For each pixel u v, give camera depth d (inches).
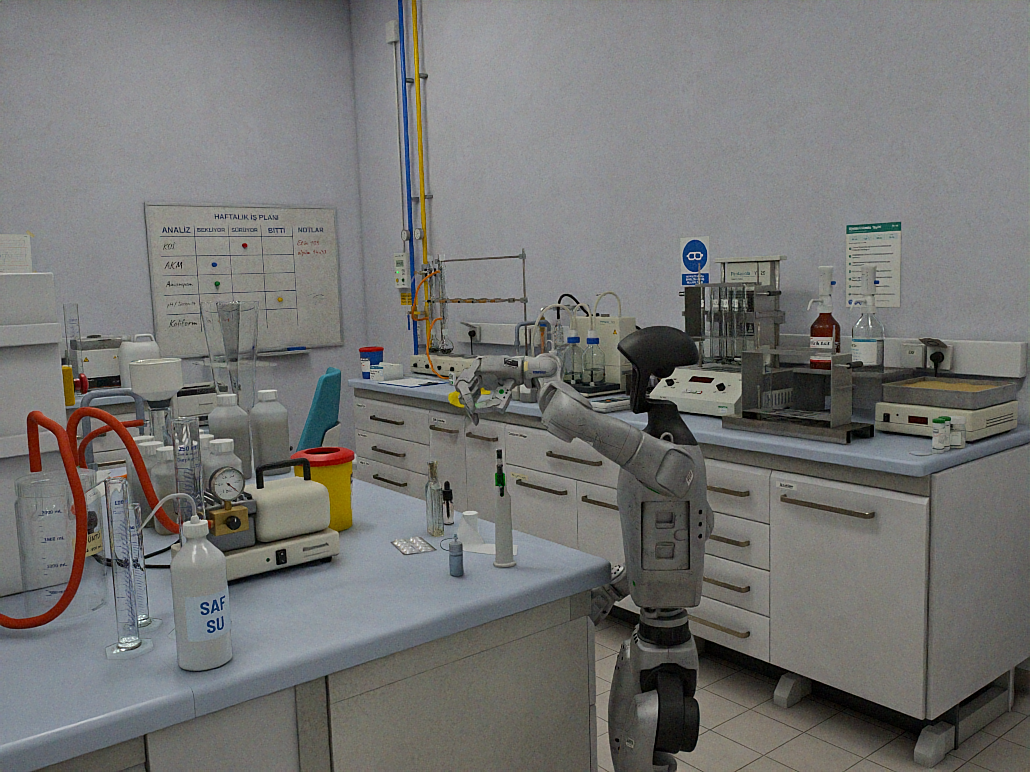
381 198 230.95
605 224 168.59
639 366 59.97
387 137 225.79
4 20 186.49
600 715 114.79
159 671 49.31
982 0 112.74
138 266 206.27
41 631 55.67
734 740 107.64
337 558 68.33
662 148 155.91
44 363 62.65
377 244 234.78
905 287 124.21
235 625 55.59
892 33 122.15
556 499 143.55
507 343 192.37
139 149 204.60
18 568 62.56
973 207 116.05
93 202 199.45
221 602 49.36
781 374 129.30
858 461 99.73
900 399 109.74
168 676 48.64
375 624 55.00
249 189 221.02
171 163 209.16
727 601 118.10
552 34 174.85
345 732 53.77
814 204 133.94
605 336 156.56
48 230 194.32
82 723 43.81
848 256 130.38
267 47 221.27
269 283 225.32
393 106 222.20
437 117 207.91
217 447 78.73
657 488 56.09
